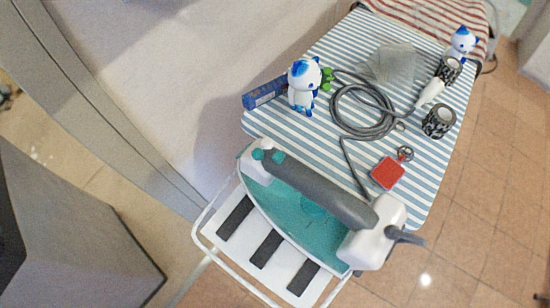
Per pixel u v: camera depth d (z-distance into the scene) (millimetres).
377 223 252
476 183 1339
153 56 360
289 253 369
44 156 1360
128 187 1288
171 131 487
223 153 715
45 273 408
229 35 486
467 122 1560
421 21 645
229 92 593
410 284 1077
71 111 268
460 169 1385
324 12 777
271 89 454
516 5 2655
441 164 423
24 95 1674
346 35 593
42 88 217
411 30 619
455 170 1381
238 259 361
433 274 1096
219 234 375
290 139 443
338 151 433
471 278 1073
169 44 375
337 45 572
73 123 279
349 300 1048
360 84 502
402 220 263
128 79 340
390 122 465
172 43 379
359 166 420
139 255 969
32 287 376
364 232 249
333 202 258
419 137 450
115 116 337
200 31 417
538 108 1670
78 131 291
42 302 415
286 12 606
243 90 639
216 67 507
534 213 1230
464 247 1156
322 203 264
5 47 153
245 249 370
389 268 1119
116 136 359
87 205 883
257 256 360
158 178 503
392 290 1066
